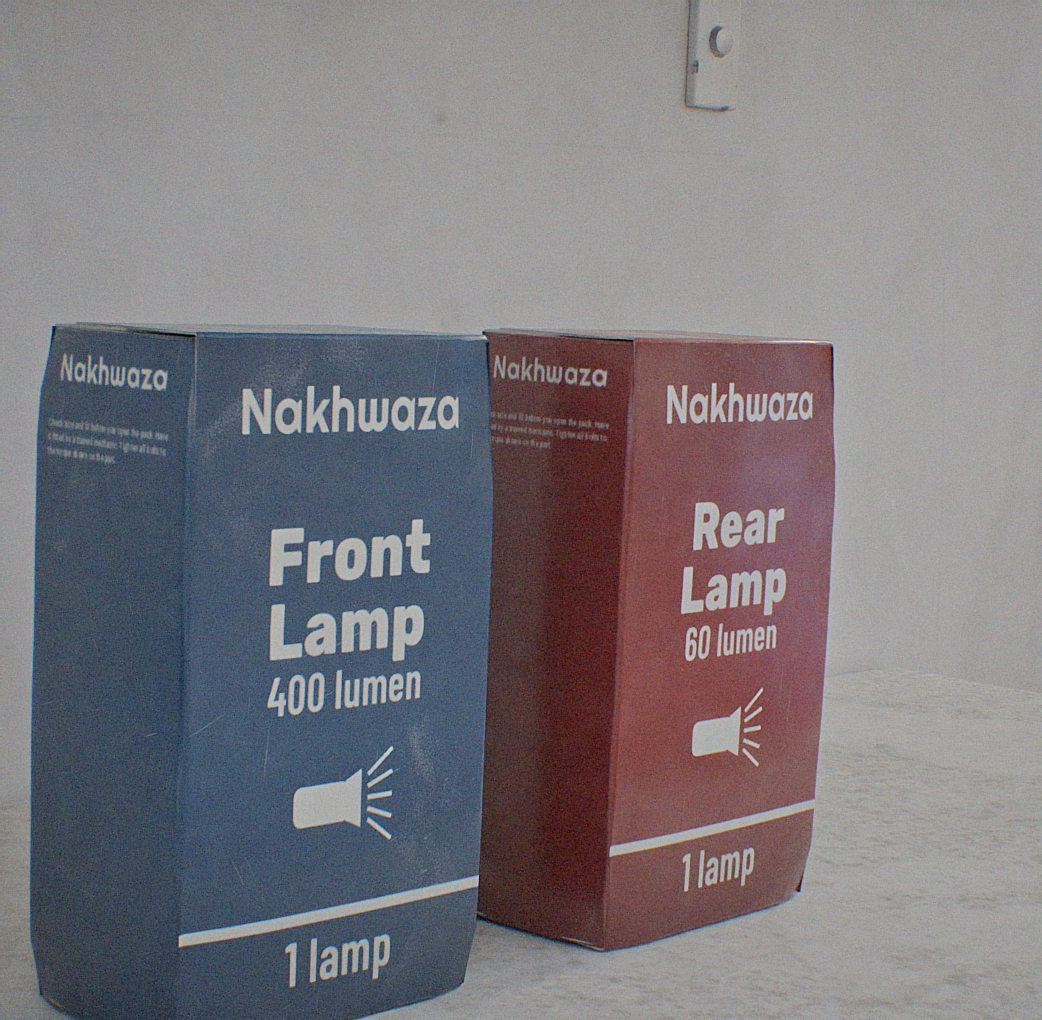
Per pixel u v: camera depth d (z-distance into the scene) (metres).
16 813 0.537
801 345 0.473
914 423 0.802
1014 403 0.846
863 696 0.741
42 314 0.544
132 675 0.376
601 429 0.440
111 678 0.380
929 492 0.813
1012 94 0.825
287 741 0.384
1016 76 0.826
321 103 0.598
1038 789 0.612
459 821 0.415
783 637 0.478
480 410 0.410
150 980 0.378
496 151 0.644
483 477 0.411
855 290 0.769
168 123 0.564
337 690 0.391
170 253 0.569
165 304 0.569
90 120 0.547
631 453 0.436
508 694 0.458
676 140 0.698
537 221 0.659
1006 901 0.498
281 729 0.383
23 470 0.545
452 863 0.414
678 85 0.696
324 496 0.384
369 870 0.400
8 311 0.537
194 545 0.366
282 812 0.385
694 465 0.450
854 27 0.755
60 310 0.547
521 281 0.657
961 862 0.531
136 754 0.376
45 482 0.390
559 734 0.450
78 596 0.385
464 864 0.417
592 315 0.679
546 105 0.657
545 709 0.452
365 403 0.388
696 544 0.453
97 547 0.381
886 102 0.771
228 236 0.581
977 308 0.822
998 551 0.849
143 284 0.564
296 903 0.389
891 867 0.524
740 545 0.463
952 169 0.803
